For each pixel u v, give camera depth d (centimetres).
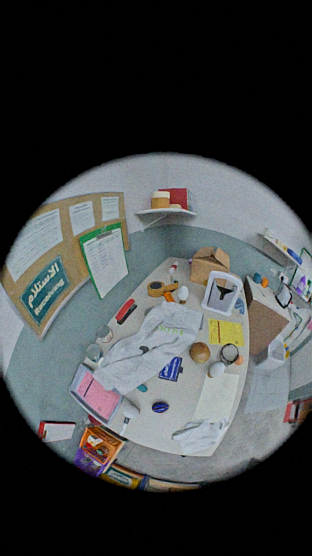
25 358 11.1
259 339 94.2
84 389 36.8
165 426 30.1
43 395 15.4
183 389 40.3
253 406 79.9
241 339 51.8
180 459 45.7
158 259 92.2
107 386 36.0
